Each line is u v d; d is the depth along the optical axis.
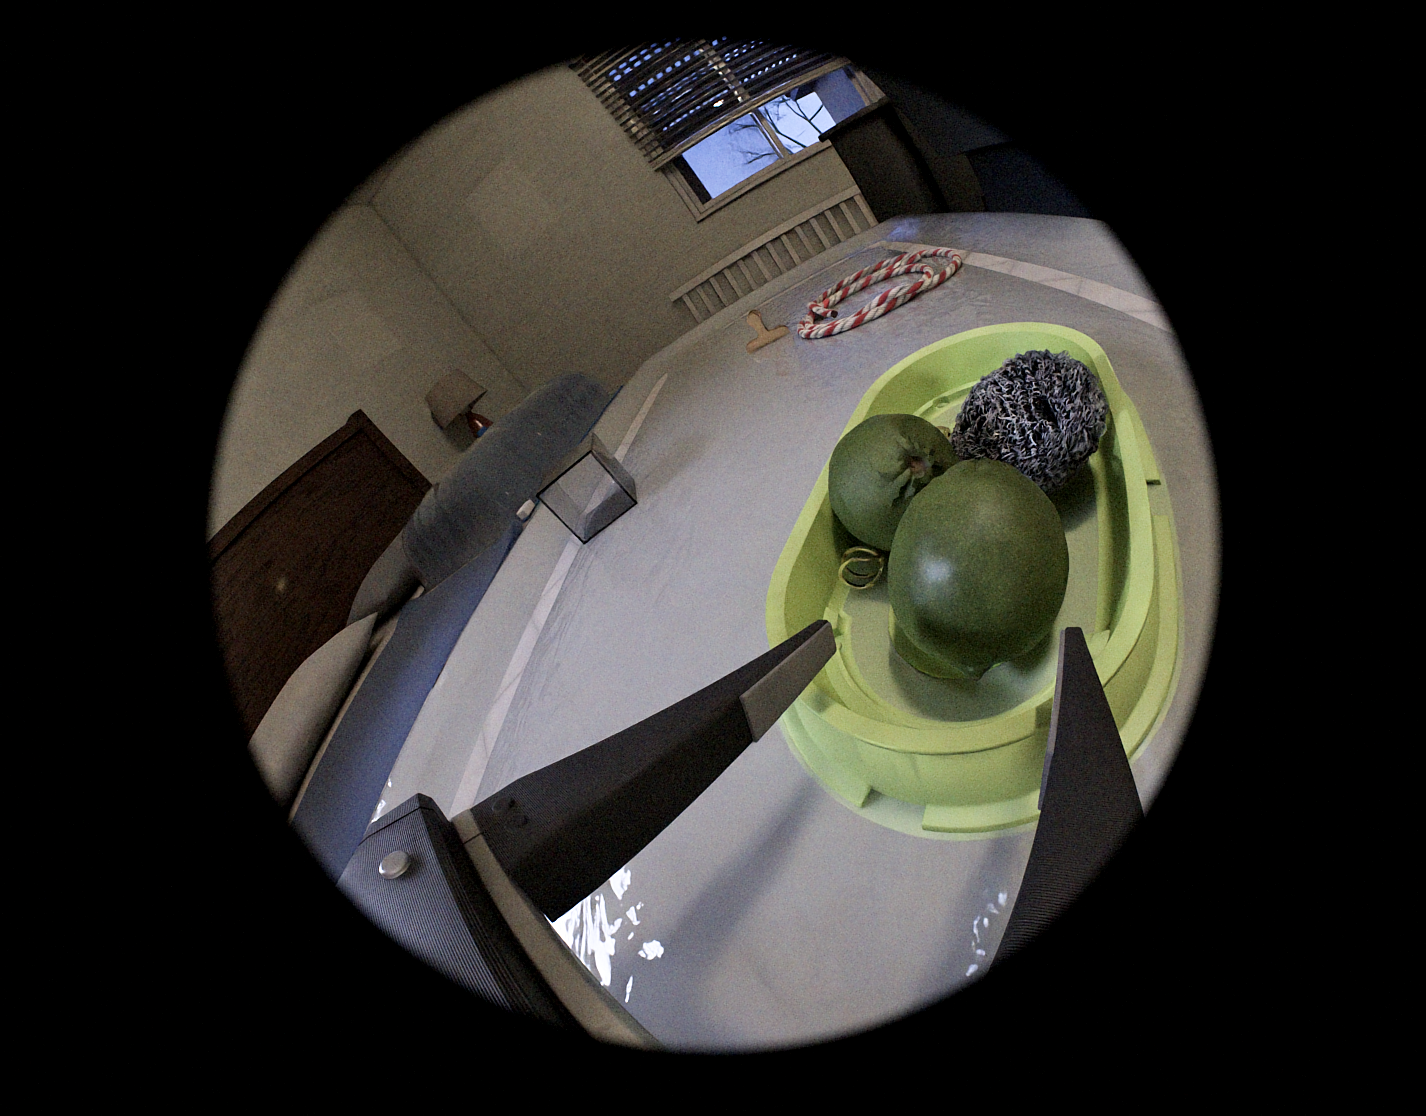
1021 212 0.576
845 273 0.732
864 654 0.172
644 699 0.234
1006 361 0.166
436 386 1.656
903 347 0.358
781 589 0.177
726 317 2.251
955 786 0.102
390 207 1.757
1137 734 0.085
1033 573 0.099
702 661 0.229
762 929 0.114
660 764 0.076
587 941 0.138
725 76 1.362
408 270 1.940
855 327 0.468
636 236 1.975
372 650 0.920
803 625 0.177
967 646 0.113
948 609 0.112
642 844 0.071
